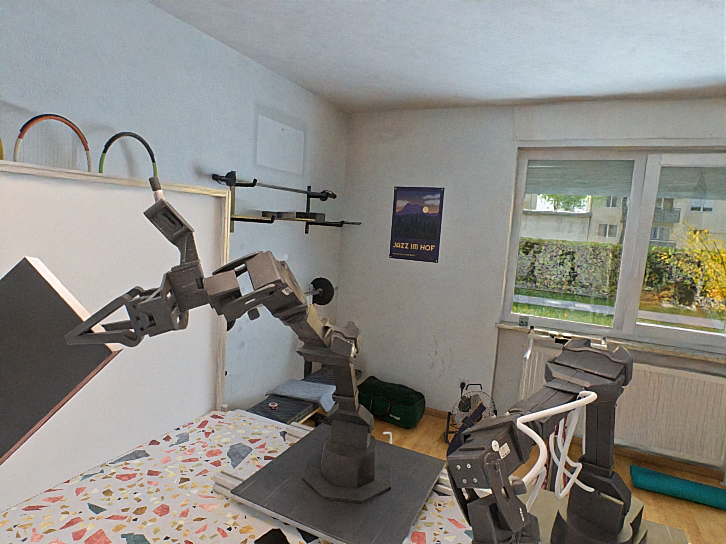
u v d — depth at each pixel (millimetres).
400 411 3134
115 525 843
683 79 2311
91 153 1722
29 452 888
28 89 1494
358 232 3634
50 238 883
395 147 3432
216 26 2074
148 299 416
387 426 3218
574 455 2960
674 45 1923
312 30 2054
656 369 2769
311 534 861
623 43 1948
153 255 1114
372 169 3534
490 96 2875
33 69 1501
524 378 3141
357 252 3652
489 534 405
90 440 1009
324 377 2907
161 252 1135
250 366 2791
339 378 881
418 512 883
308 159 3129
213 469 1058
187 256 476
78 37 1624
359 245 3639
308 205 3186
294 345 3234
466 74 2500
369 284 3625
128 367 1082
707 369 2739
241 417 1345
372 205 3558
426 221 3359
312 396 2523
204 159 2256
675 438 2755
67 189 903
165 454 1107
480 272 3210
